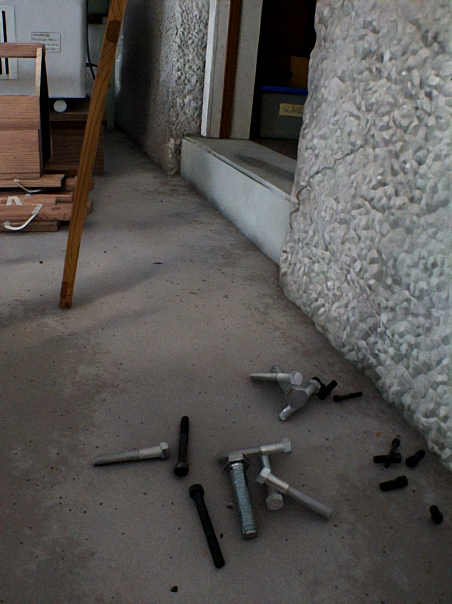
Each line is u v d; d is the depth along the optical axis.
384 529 0.358
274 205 0.842
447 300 0.414
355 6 0.484
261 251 0.913
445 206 0.410
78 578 0.299
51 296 0.674
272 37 1.609
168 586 0.302
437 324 0.434
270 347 0.600
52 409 0.457
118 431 0.440
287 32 1.614
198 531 0.347
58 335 0.581
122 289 0.713
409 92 0.433
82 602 0.283
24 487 0.365
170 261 0.828
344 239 0.576
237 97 1.360
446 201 0.408
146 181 1.377
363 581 0.315
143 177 1.424
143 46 1.747
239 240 0.960
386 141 0.478
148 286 0.729
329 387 0.509
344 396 0.510
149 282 0.743
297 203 0.685
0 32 1.103
